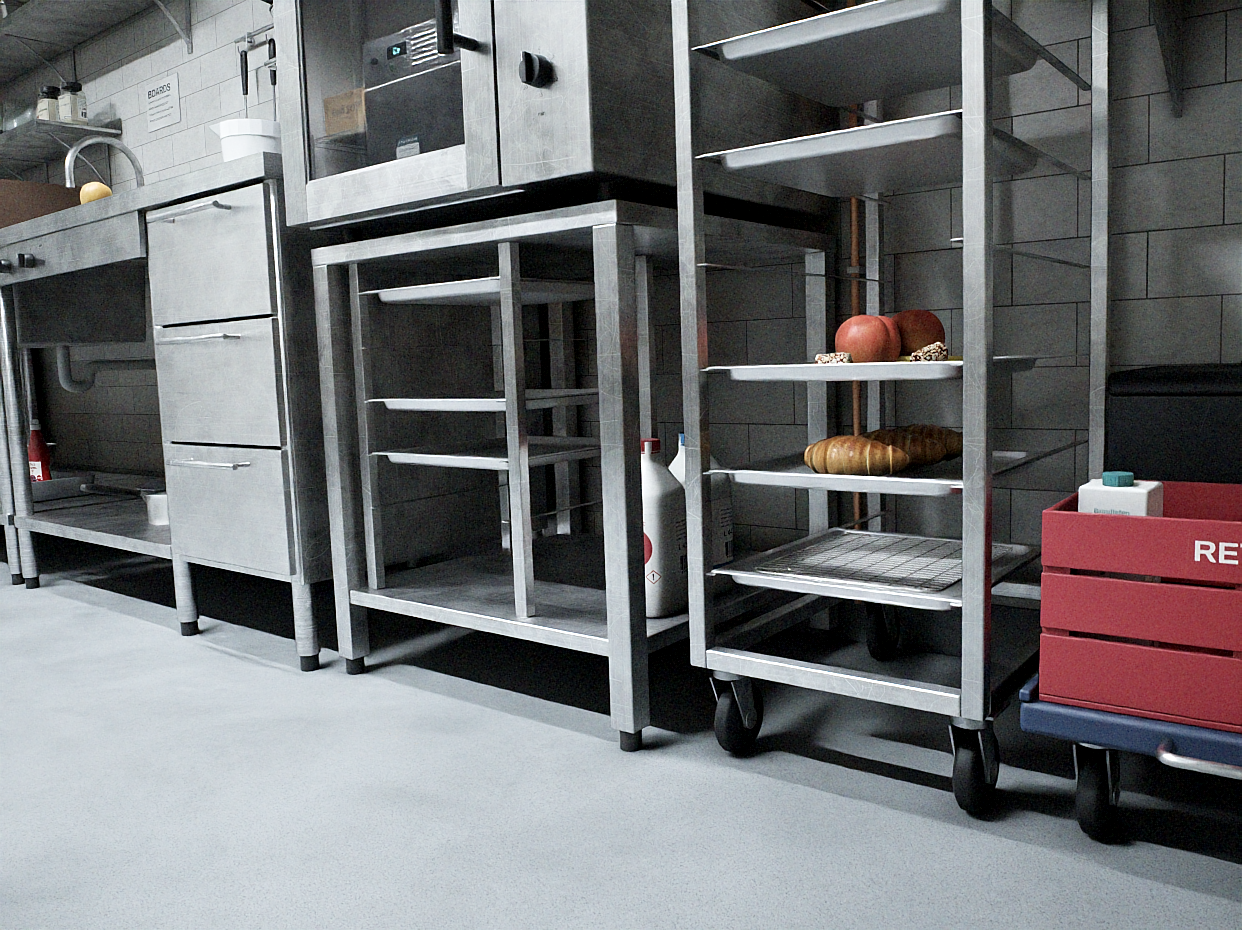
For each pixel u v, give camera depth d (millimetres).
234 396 1775
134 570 2719
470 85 1334
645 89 1299
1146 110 1445
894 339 1262
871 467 1170
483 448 1856
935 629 1733
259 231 1672
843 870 1023
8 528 2556
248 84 2838
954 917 928
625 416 1297
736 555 1885
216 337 1710
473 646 1885
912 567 1237
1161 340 1467
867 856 1049
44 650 1947
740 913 951
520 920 953
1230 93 1376
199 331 1826
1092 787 1034
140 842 1133
